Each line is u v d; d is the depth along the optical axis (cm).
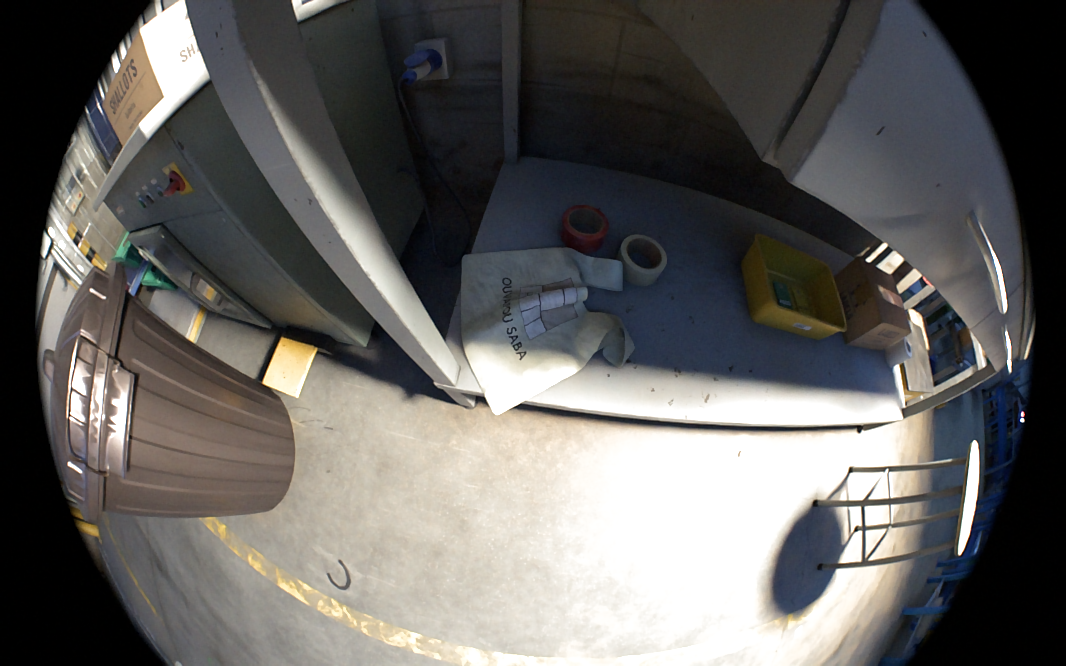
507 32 44.7
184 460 26.2
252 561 47.6
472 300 59.5
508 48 48.3
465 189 99.4
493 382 52.5
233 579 41.6
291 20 6.0
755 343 58.5
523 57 55.6
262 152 10.1
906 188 5.4
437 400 75.8
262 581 45.3
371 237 20.4
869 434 70.7
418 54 47.3
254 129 8.7
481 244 65.7
